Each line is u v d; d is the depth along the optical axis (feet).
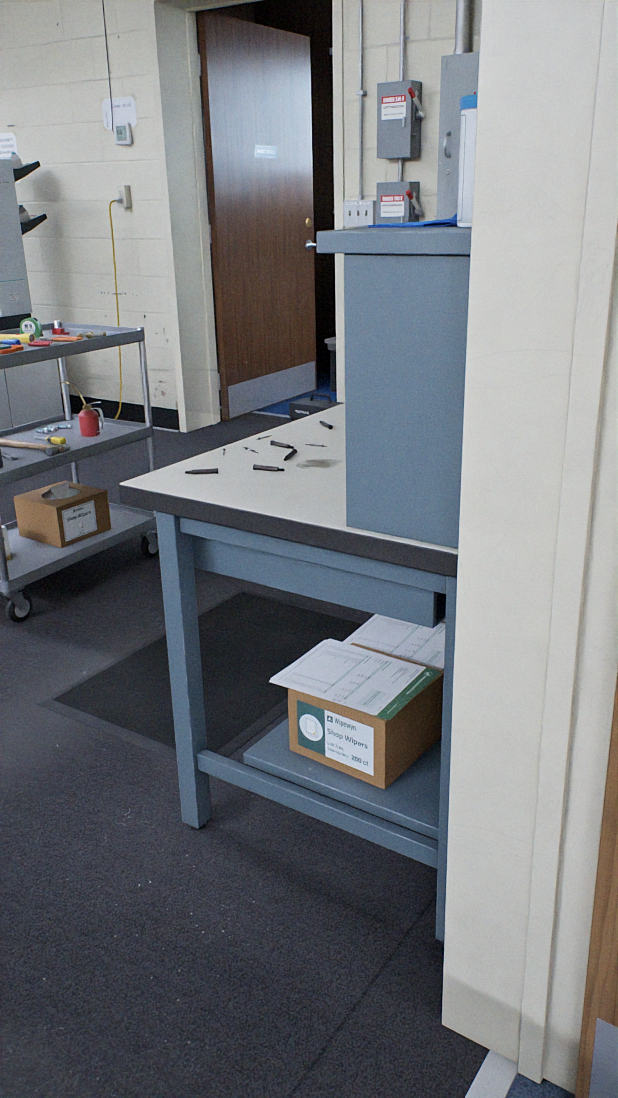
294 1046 4.859
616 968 4.002
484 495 3.820
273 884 5.983
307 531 4.847
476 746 4.251
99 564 11.327
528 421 3.610
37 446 10.170
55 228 18.016
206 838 6.425
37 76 17.058
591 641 3.753
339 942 5.512
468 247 3.885
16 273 16.735
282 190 18.715
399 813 5.485
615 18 2.982
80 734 7.716
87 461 15.860
